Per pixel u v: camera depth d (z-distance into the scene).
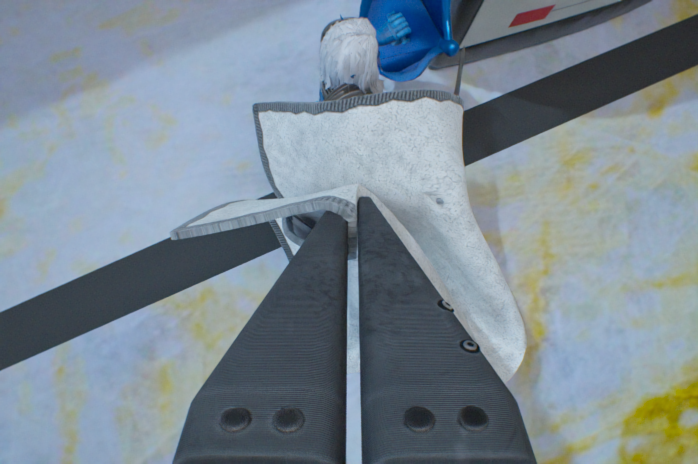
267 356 0.089
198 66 0.345
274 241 0.333
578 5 0.302
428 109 0.215
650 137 0.353
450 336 0.093
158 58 0.344
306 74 0.347
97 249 0.328
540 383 0.330
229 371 0.086
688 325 0.338
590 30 0.360
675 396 0.332
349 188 0.148
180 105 0.341
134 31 0.346
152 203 0.333
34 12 0.345
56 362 0.318
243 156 0.339
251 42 0.348
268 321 0.098
